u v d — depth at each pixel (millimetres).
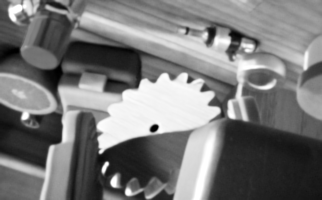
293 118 559
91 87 541
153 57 574
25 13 495
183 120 246
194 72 583
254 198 75
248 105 232
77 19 460
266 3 469
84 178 204
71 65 555
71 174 205
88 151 217
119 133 257
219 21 502
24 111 635
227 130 76
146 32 538
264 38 510
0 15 560
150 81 268
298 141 77
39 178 685
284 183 76
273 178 76
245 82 547
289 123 555
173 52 557
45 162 696
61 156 213
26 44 435
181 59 565
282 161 76
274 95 564
